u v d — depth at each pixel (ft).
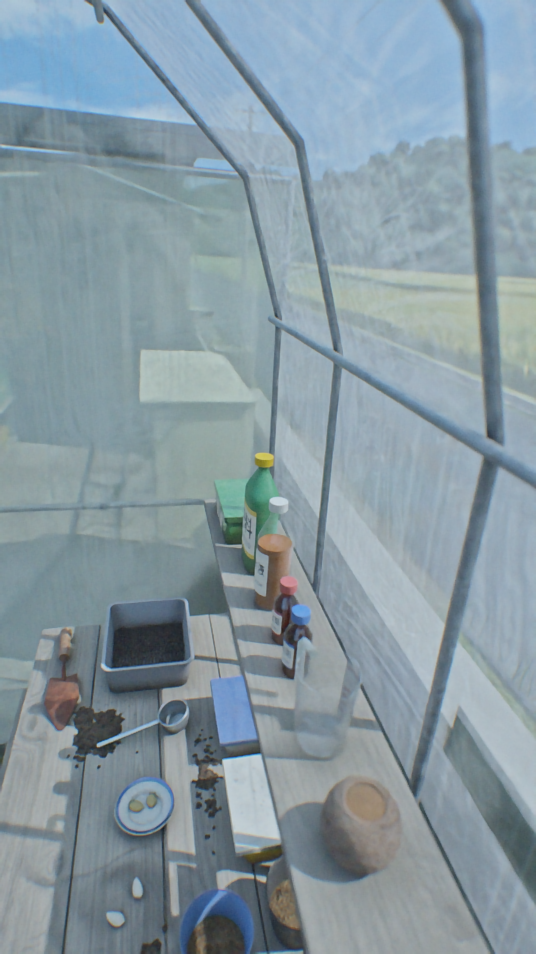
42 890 2.761
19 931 2.592
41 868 2.857
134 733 3.615
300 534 5.459
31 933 2.588
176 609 4.686
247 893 2.806
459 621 2.092
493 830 2.432
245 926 2.507
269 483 3.252
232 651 4.484
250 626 2.974
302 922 1.680
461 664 3.120
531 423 20.980
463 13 1.268
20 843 2.967
